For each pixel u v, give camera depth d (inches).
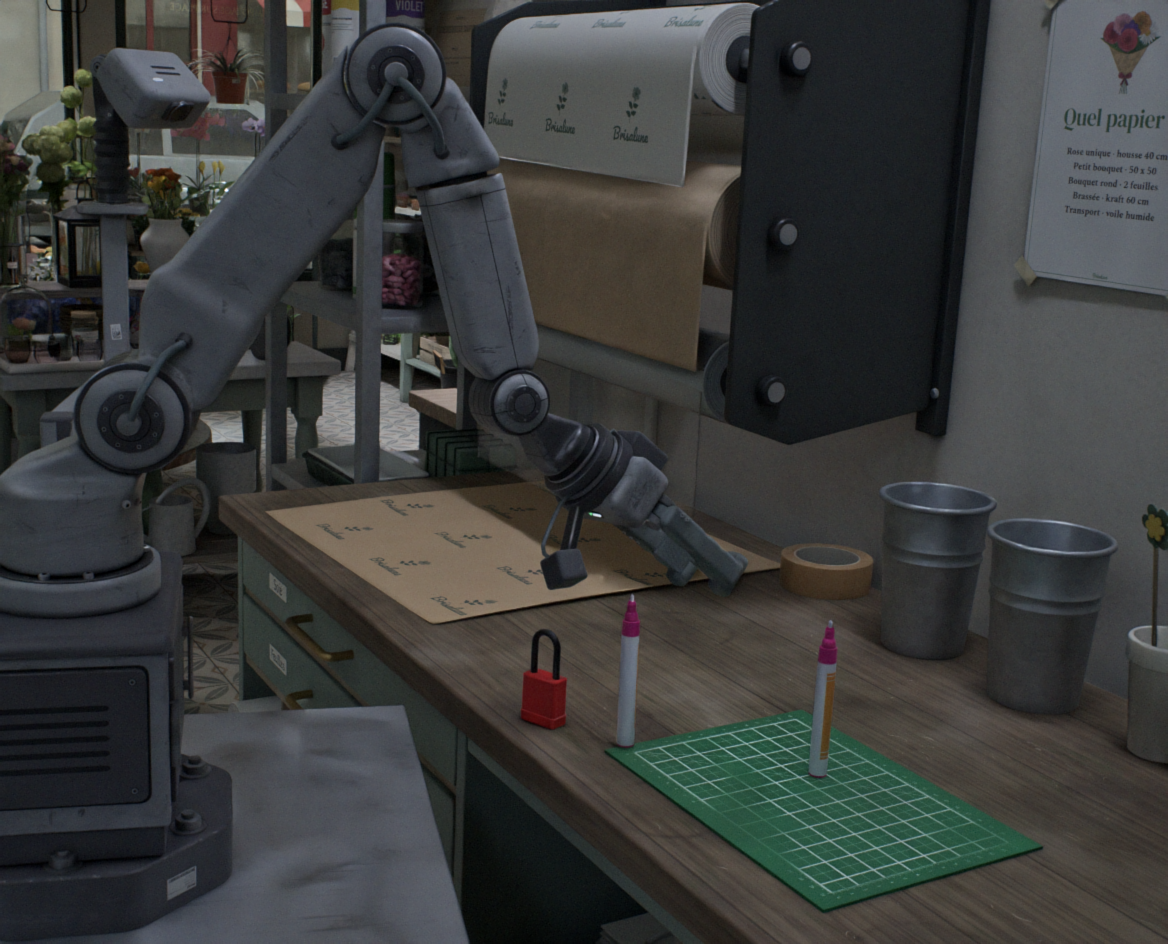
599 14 71.87
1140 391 59.12
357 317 87.20
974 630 68.19
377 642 63.14
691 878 43.45
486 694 56.42
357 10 89.65
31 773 39.65
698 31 62.73
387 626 63.28
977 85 65.08
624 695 51.52
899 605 62.20
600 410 96.34
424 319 88.48
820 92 61.68
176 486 166.88
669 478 89.75
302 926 41.56
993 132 64.91
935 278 66.98
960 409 67.92
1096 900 43.22
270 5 96.71
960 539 60.70
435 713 60.76
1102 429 60.91
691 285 63.37
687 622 65.45
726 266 62.98
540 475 90.65
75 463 40.70
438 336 301.28
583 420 95.34
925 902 42.69
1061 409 62.73
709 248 62.43
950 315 67.28
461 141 40.39
